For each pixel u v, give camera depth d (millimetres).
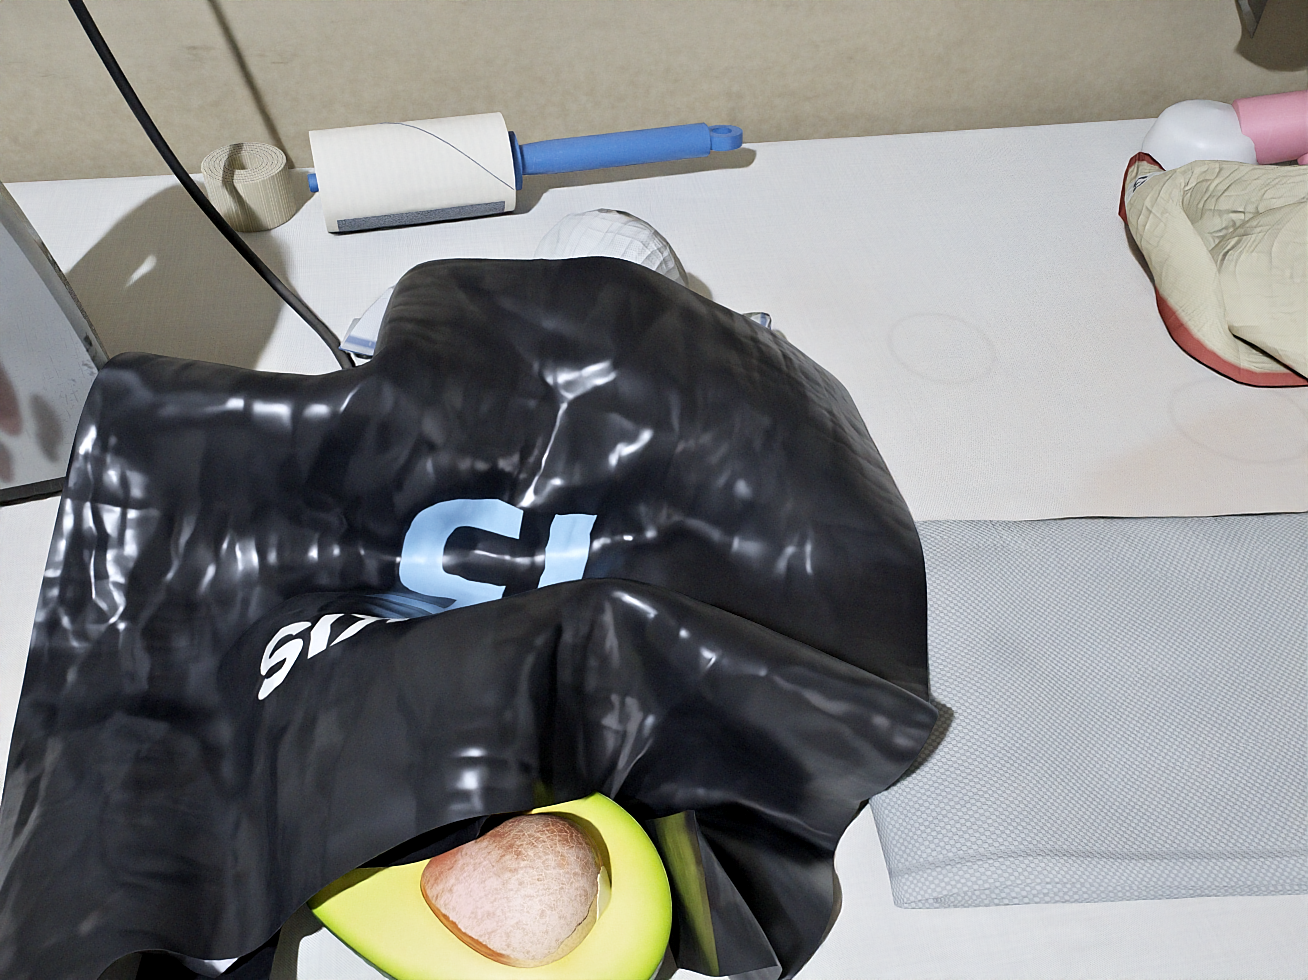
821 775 368
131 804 371
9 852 368
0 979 323
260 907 342
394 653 353
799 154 724
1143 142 710
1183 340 590
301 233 643
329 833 326
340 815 327
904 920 377
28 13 631
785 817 392
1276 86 800
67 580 437
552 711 342
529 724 332
